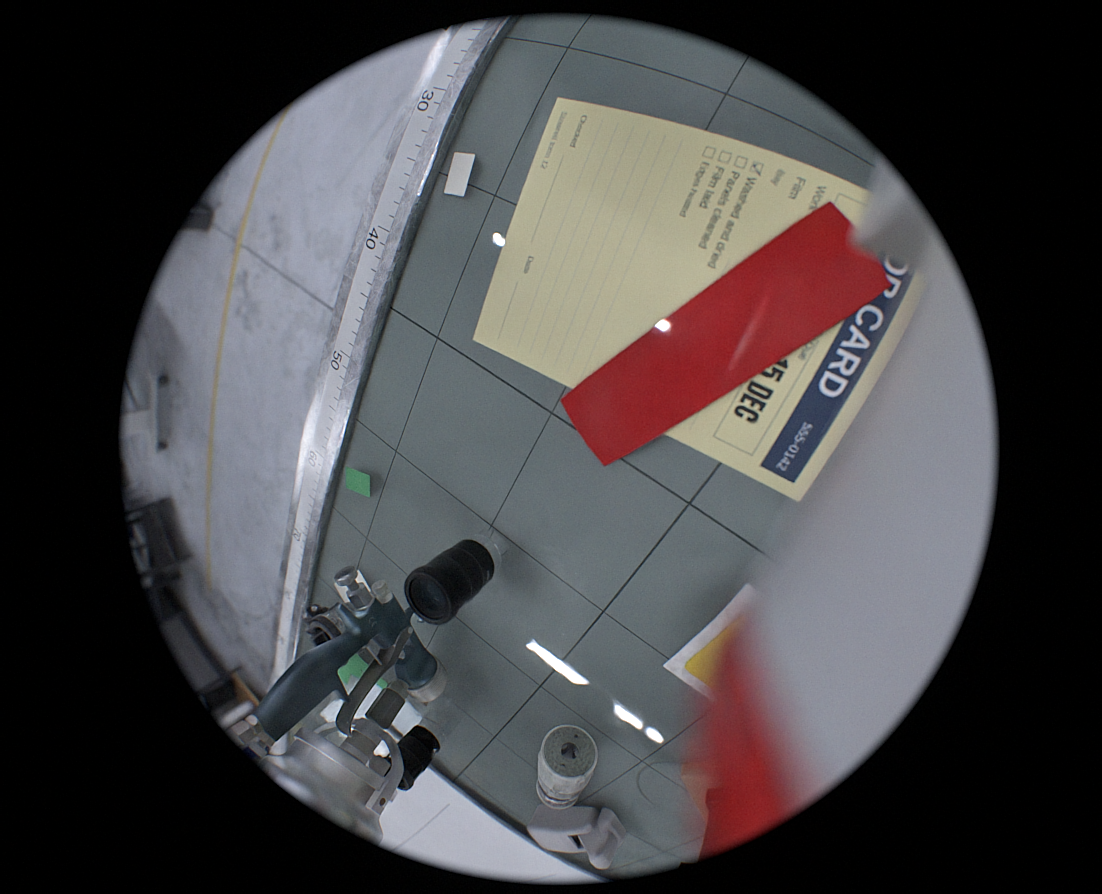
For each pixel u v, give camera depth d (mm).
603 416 216
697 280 184
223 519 2317
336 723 234
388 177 241
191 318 2028
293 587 399
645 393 205
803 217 159
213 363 1986
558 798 251
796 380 177
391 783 209
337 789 188
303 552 373
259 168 1545
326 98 1312
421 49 1109
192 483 2440
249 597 2412
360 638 247
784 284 168
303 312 1578
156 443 2669
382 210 248
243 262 1701
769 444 187
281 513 1972
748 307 177
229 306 1816
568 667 281
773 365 179
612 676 268
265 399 1820
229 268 1763
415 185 235
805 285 165
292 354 1662
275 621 441
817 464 180
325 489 334
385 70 1181
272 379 1762
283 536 2016
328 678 221
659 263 189
